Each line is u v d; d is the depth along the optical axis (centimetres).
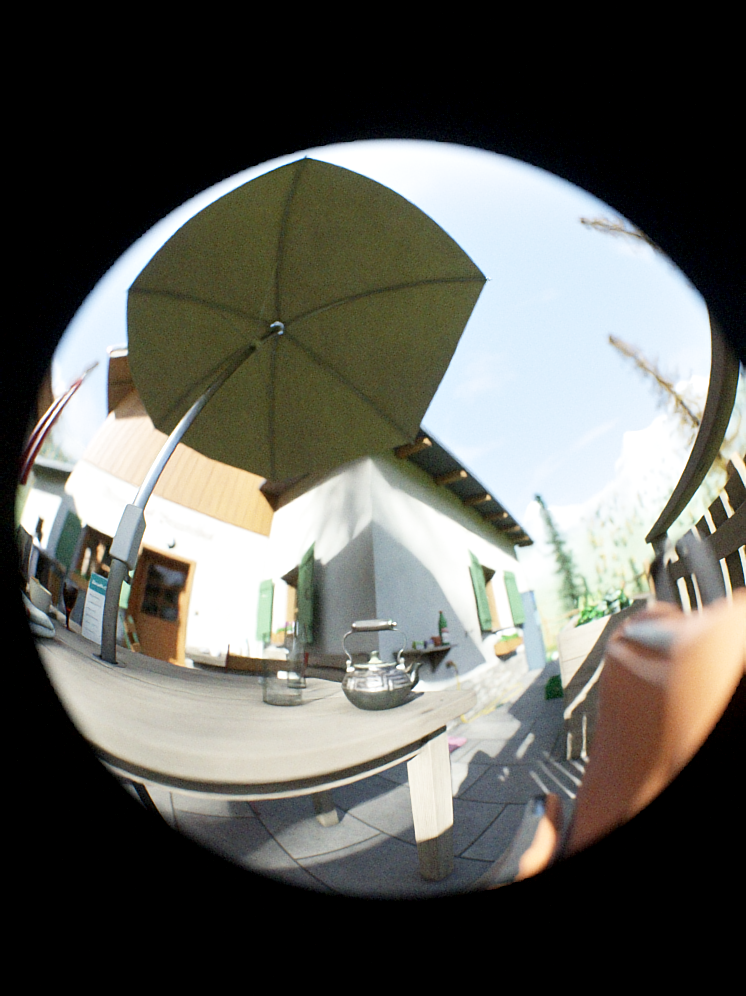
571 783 31.9
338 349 117.3
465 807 43.7
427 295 84.1
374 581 172.4
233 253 41.1
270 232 38.7
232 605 314.0
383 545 195.7
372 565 179.8
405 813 45.1
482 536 392.1
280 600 312.5
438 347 106.6
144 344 54.9
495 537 453.1
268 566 378.6
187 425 49.7
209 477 361.3
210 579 302.2
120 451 206.8
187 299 53.3
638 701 5.0
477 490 353.2
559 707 127.5
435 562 244.1
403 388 134.1
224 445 146.9
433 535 264.5
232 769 9.5
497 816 31.0
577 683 73.5
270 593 308.9
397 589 185.4
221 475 380.5
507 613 349.2
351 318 100.1
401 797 59.4
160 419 107.9
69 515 95.1
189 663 214.1
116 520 189.1
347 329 105.7
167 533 266.0
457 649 208.6
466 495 373.6
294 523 337.4
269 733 19.0
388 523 213.1
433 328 99.0
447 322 94.5
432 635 191.4
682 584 38.2
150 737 5.5
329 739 20.3
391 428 161.3
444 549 270.2
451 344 103.3
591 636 78.9
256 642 316.0
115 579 23.6
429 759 30.6
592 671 70.7
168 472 290.5
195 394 111.6
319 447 166.8
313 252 58.5
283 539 355.0
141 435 249.0
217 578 312.6
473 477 320.2
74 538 102.6
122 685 10.8
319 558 244.7
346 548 212.9
